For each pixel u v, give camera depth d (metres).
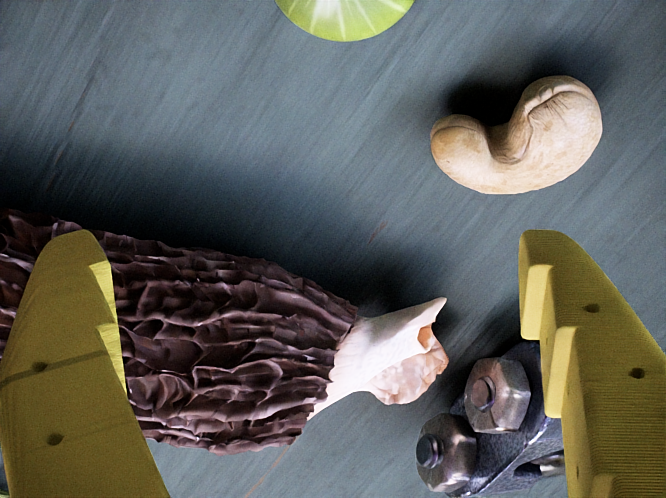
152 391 0.274
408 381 0.294
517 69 0.258
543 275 0.180
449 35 0.254
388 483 0.338
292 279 0.281
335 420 0.324
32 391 0.165
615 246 0.285
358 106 0.265
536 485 0.336
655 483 0.155
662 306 0.296
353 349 0.282
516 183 0.259
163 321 0.269
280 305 0.275
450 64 0.258
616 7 0.249
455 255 0.289
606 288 0.176
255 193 0.280
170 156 0.275
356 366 0.283
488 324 0.301
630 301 0.295
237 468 0.336
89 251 0.181
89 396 0.164
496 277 0.292
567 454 0.174
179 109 0.268
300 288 0.281
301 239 0.288
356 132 0.269
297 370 0.275
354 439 0.328
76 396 0.164
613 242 0.285
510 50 0.256
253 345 0.270
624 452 0.158
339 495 0.342
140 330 0.270
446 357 0.298
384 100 0.264
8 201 0.285
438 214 0.282
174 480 0.340
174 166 0.277
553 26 0.252
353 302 0.299
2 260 0.268
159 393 0.273
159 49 0.259
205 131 0.271
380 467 0.334
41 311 0.173
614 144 0.269
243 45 0.258
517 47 0.255
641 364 0.167
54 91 0.266
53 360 0.168
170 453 0.334
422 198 0.279
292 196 0.280
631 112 0.264
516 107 0.256
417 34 0.254
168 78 0.263
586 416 0.162
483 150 0.258
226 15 0.253
